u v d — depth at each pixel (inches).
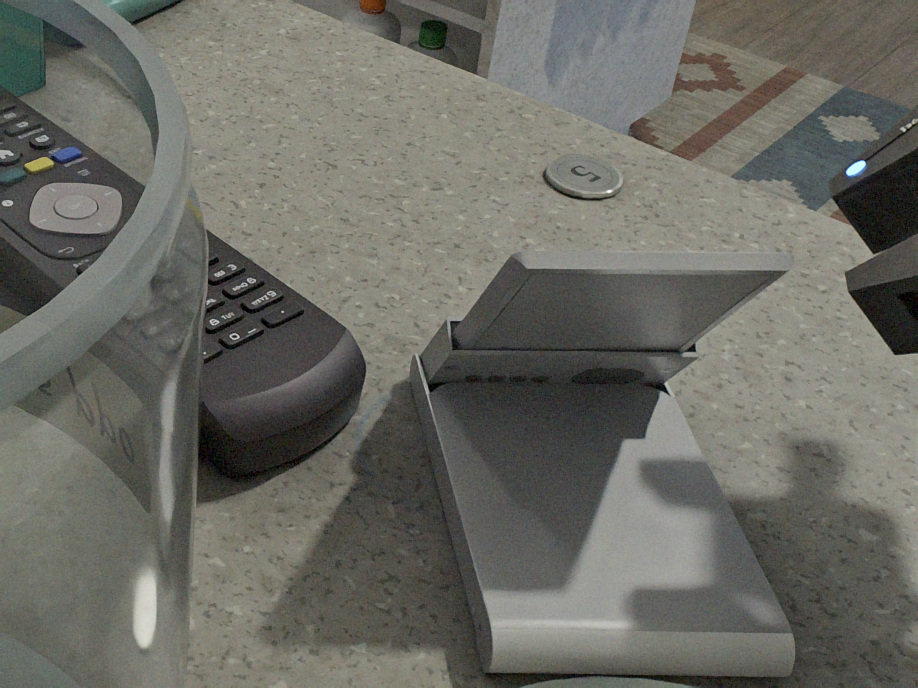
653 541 12.71
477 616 12.36
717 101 92.73
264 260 17.19
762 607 12.06
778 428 14.64
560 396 14.42
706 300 12.29
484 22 67.04
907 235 12.59
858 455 14.30
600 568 12.45
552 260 11.63
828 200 82.92
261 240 17.54
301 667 12.21
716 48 98.94
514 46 68.35
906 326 11.22
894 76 95.69
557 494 13.23
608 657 11.85
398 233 17.64
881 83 94.90
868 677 12.07
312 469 14.21
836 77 95.65
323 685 12.06
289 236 17.61
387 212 18.03
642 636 11.86
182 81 20.96
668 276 11.74
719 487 13.29
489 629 11.96
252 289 15.24
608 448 13.75
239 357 14.31
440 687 12.03
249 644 12.42
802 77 95.33
